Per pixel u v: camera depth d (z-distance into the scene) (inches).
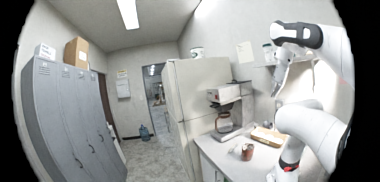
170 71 36.77
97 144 34.13
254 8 24.18
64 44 28.37
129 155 76.09
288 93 20.75
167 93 48.91
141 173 53.62
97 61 77.45
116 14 47.89
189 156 38.94
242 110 31.62
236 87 30.69
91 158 24.82
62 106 17.96
